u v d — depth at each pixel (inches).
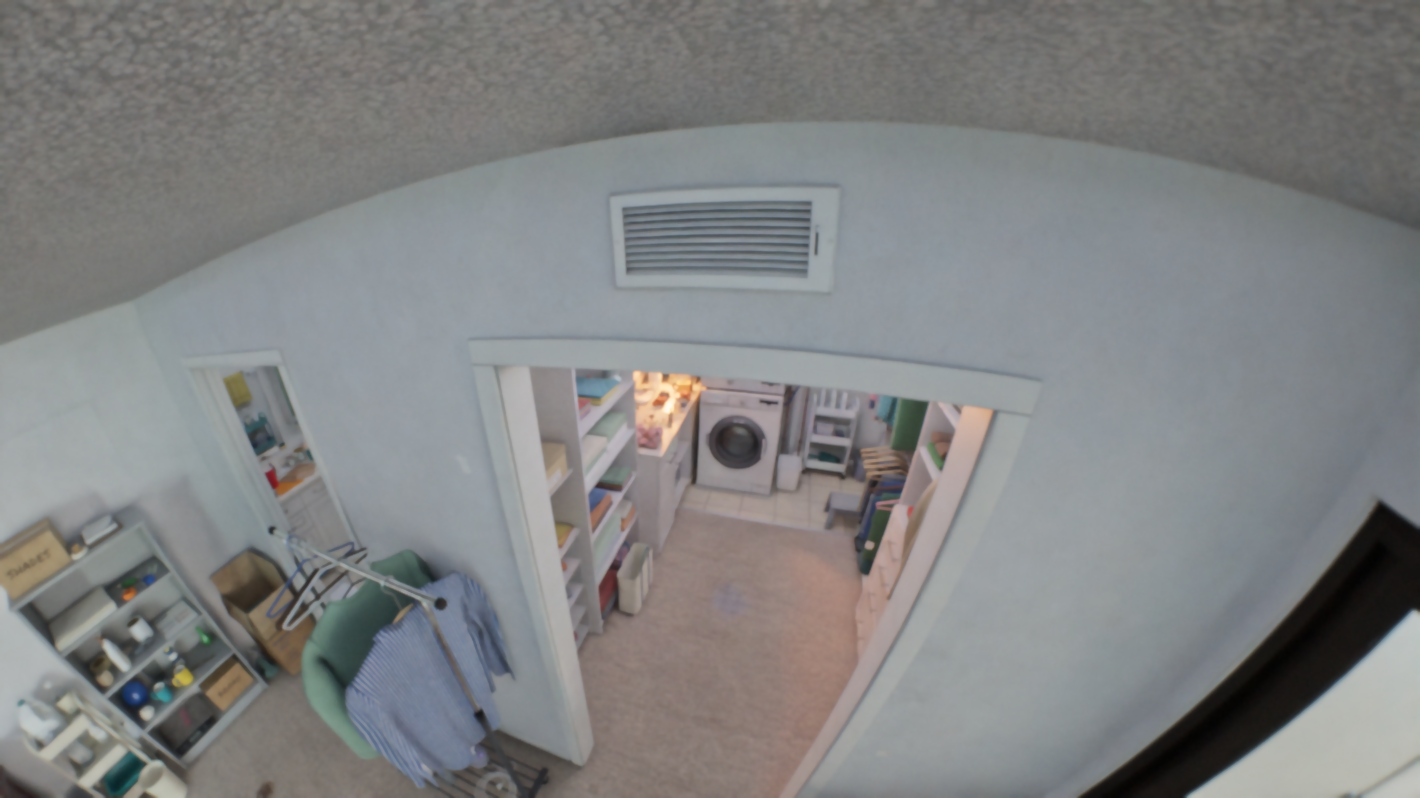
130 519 66.26
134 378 69.69
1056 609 25.74
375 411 47.04
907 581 33.66
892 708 38.14
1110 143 12.43
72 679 59.85
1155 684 23.58
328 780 74.63
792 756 74.12
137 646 69.51
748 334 27.05
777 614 105.67
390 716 42.17
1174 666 22.10
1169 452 17.42
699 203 23.85
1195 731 19.95
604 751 80.12
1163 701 23.60
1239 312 12.27
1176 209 12.28
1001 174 16.26
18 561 46.38
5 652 48.33
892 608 36.14
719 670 93.91
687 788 71.88
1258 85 3.98
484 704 57.16
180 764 71.36
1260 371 12.56
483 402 38.83
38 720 48.42
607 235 27.35
